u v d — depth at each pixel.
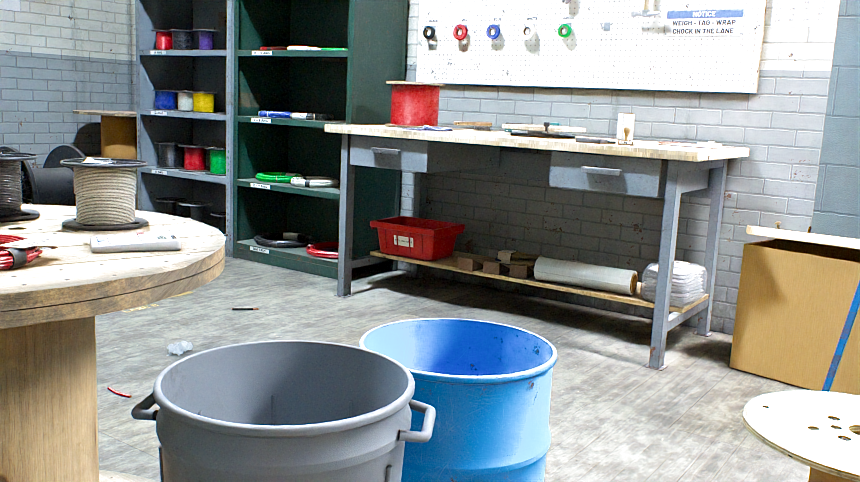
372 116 4.355
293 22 4.978
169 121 5.466
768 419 1.750
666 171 3.079
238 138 4.774
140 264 1.272
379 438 1.070
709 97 3.611
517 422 1.439
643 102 3.788
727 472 2.244
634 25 3.741
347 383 1.334
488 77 4.219
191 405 1.242
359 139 3.840
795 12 3.369
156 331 3.304
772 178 3.496
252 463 0.996
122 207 1.590
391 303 3.950
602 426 2.532
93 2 5.685
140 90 5.248
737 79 3.505
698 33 3.577
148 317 3.502
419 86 3.948
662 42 3.675
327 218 4.995
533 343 1.667
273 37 4.894
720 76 3.545
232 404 1.311
